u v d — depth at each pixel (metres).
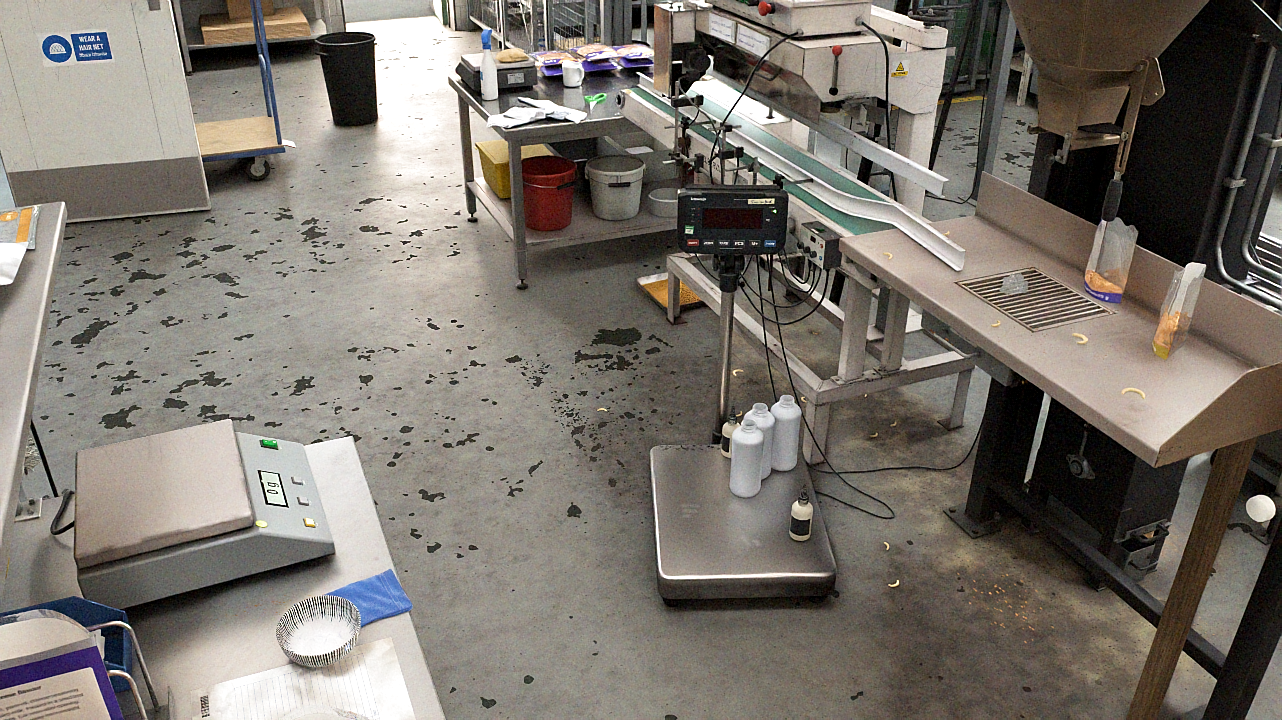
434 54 7.876
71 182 4.777
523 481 3.107
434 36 8.429
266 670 1.312
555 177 4.150
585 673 2.441
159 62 4.634
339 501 1.622
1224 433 1.787
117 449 1.539
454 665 2.460
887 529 2.916
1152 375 1.958
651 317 4.050
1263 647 2.105
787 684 2.414
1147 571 2.750
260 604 1.417
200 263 4.482
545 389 3.572
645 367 3.709
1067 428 2.688
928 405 3.494
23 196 4.750
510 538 2.874
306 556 1.470
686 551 2.643
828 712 2.341
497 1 7.741
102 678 1.022
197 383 3.594
